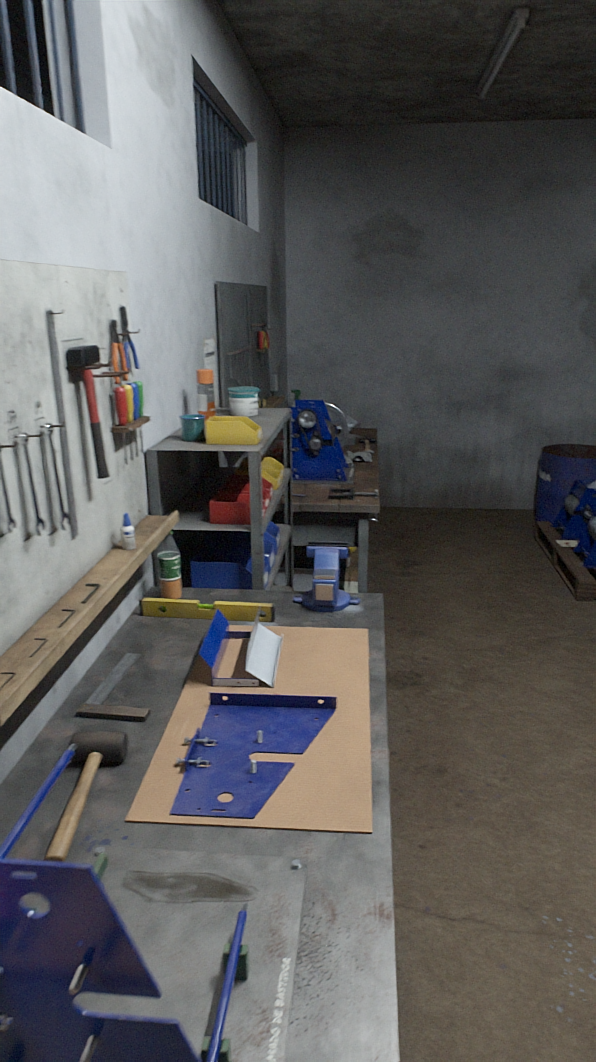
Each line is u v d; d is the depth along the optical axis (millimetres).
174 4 2462
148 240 2236
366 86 4381
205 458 3080
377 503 3218
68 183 1644
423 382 5921
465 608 4237
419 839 2438
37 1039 760
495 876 2280
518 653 3699
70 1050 761
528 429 5960
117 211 1961
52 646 1324
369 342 5861
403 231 5574
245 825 1254
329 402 6047
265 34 3502
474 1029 1805
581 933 2074
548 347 5741
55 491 1544
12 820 1278
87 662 1820
